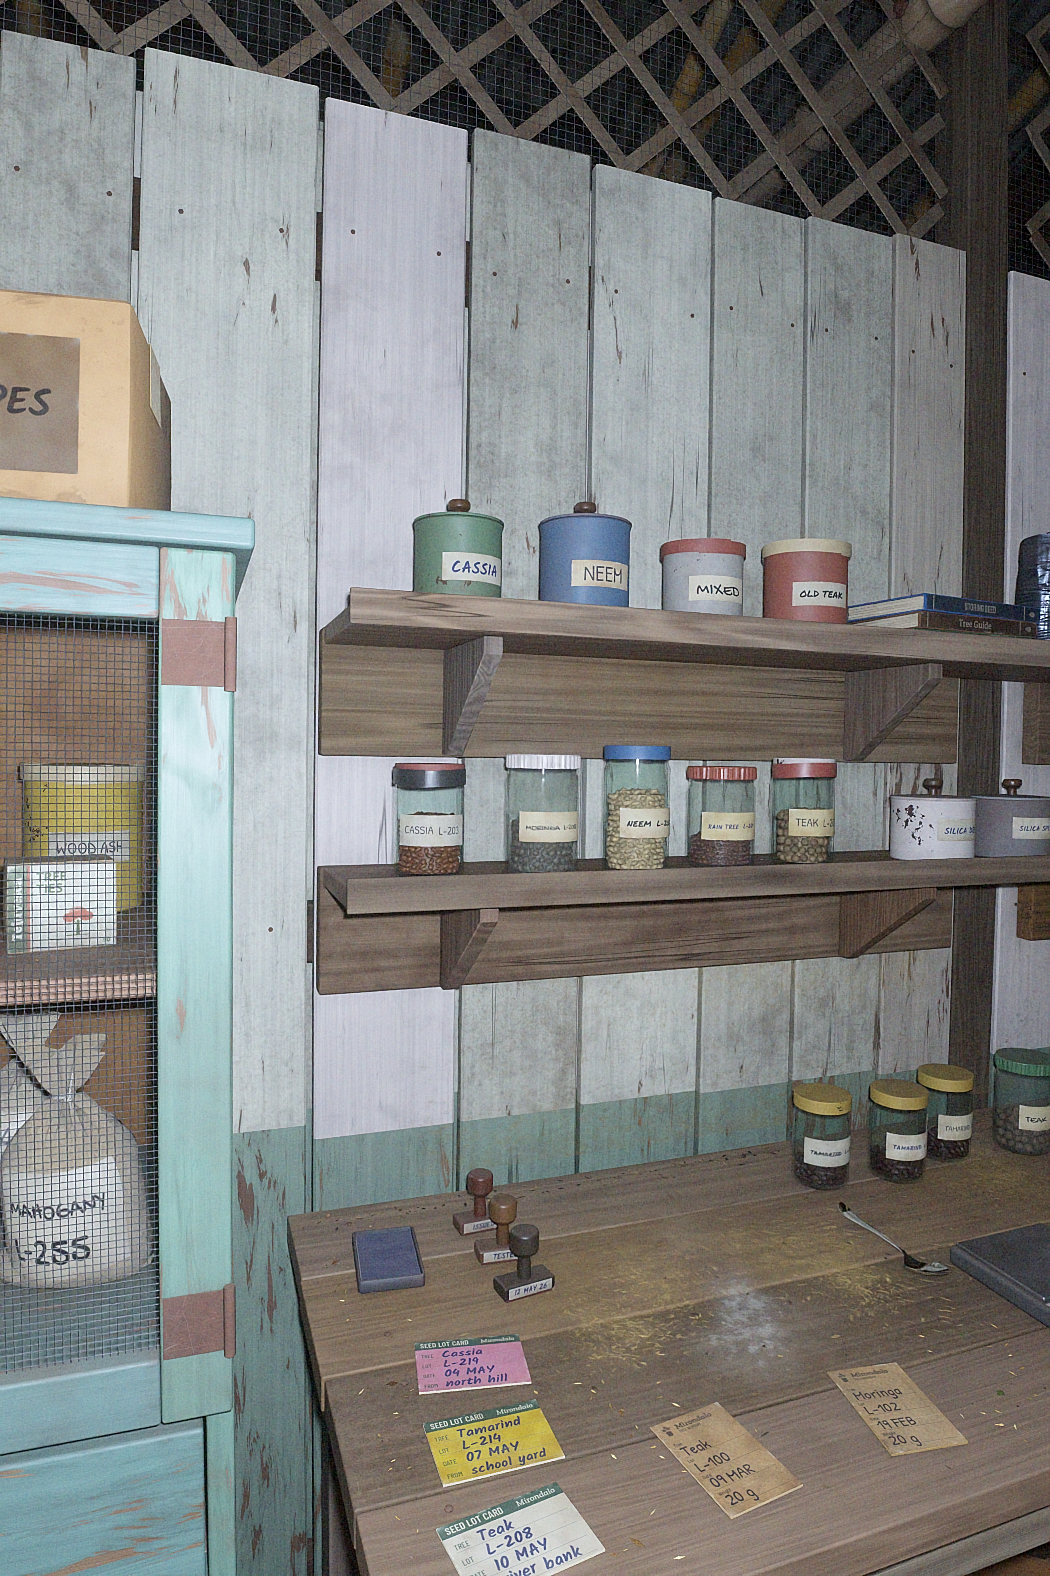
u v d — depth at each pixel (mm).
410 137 1162
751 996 1370
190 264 1079
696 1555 637
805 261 1378
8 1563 612
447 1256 1033
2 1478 610
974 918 1513
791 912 1348
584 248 1246
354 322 1145
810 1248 1053
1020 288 1511
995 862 1214
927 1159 1291
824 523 1390
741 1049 1367
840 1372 828
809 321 1373
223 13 2415
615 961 1254
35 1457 621
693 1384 819
